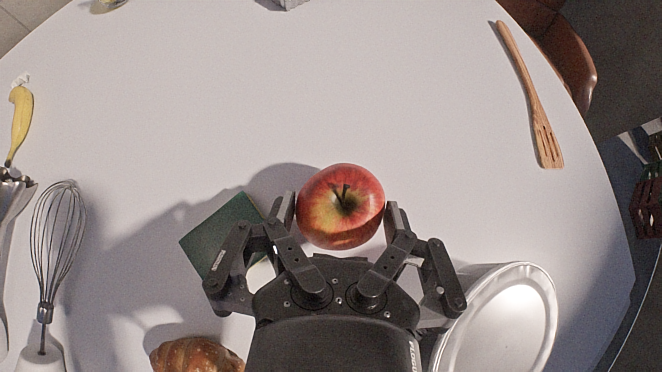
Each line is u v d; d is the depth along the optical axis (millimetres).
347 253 234
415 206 249
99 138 236
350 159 254
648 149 1417
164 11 289
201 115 252
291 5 289
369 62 283
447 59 299
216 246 203
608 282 250
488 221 252
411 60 291
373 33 296
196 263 198
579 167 290
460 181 259
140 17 285
